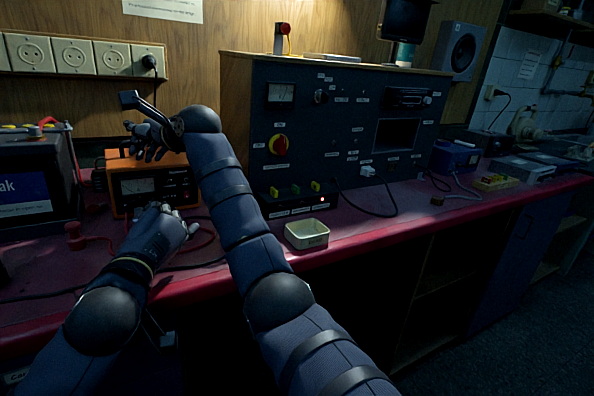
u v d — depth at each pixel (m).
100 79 0.858
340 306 1.435
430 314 1.569
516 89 1.951
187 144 0.471
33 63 0.750
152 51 0.862
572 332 1.652
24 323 0.431
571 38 2.042
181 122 0.474
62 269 0.535
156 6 0.855
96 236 0.604
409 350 1.359
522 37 1.766
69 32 0.788
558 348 1.545
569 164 1.326
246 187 0.456
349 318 1.386
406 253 1.054
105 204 0.728
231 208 0.431
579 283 2.060
